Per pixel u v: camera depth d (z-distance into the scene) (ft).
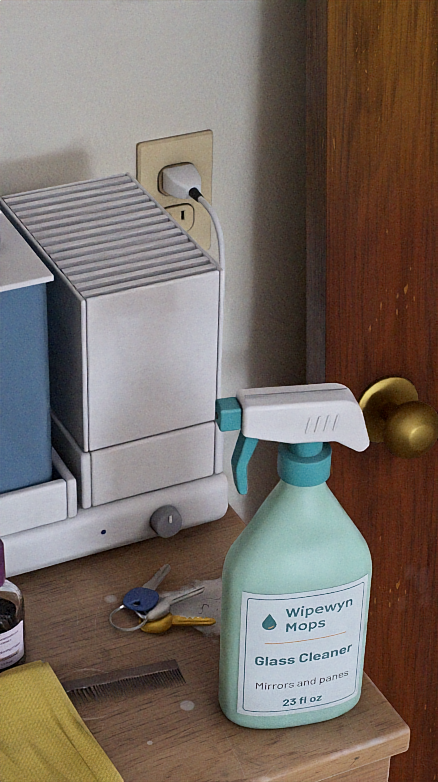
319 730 4.055
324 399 3.655
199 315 4.305
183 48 4.853
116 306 4.183
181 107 4.945
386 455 5.240
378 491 5.284
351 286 4.932
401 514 5.362
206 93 4.958
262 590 3.824
